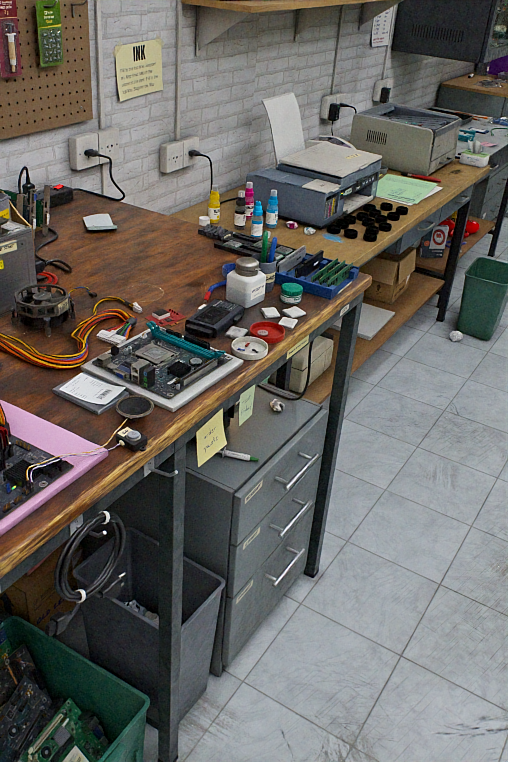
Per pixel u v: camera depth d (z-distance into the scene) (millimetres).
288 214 2437
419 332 3499
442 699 1825
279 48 2684
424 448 2712
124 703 1558
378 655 1922
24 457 1008
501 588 2152
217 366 1252
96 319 1363
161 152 2287
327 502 1995
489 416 2925
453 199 3040
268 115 2505
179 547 1291
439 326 3568
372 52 3371
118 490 1054
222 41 2378
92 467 1024
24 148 1831
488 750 1719
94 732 1616
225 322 1379
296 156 2531
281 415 1766
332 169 2437
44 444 1041
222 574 1647
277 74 2732
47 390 1177
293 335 1396
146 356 1252
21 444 1022
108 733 1647
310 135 3120
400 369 3190
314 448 1810
